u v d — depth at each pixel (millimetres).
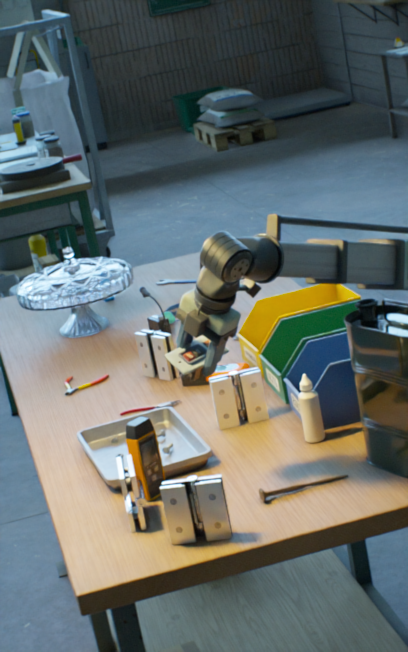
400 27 10456
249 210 8583
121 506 2416
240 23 12440
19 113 7143
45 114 7696
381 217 7762
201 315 2277
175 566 2154
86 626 3824
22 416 2979
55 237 7821
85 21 12141
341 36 11905
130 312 3614
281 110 11750
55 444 2774
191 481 2211
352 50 11704
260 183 9334
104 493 2486
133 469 2305
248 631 3193
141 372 3115
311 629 3149
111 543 2278
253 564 2175
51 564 4245
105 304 3738
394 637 3050
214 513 2203
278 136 11022
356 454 2443
